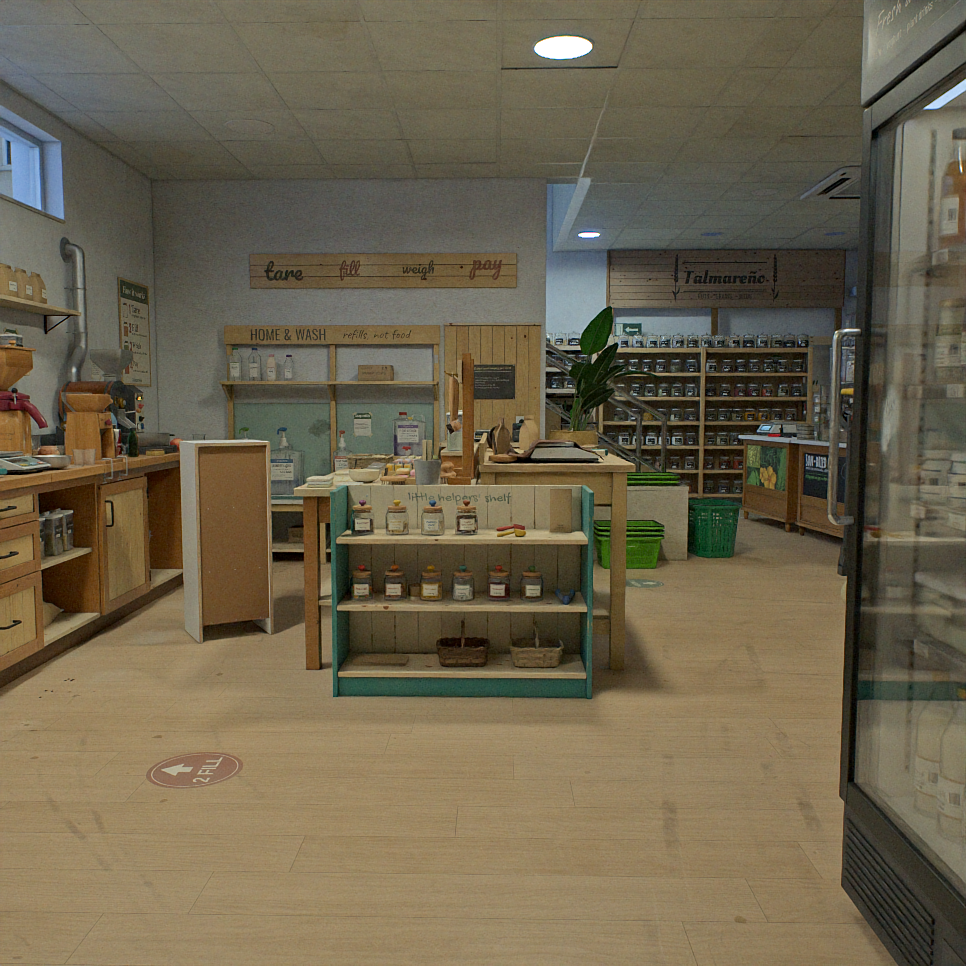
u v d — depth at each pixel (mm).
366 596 3639
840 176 6653
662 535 6354
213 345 6991
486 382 6944
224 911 2062
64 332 5516
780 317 10103
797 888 2161
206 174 6733
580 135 5757
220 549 4397
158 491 5649
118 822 2502
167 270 6951
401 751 3015
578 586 3801
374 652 3847
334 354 6920
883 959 1884
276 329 6895
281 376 6998
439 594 3638
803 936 1966
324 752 3006
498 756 2972
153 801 2634
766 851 2340
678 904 2092
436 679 3578
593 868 2254
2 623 3579
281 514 7090
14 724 3268
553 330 10176
